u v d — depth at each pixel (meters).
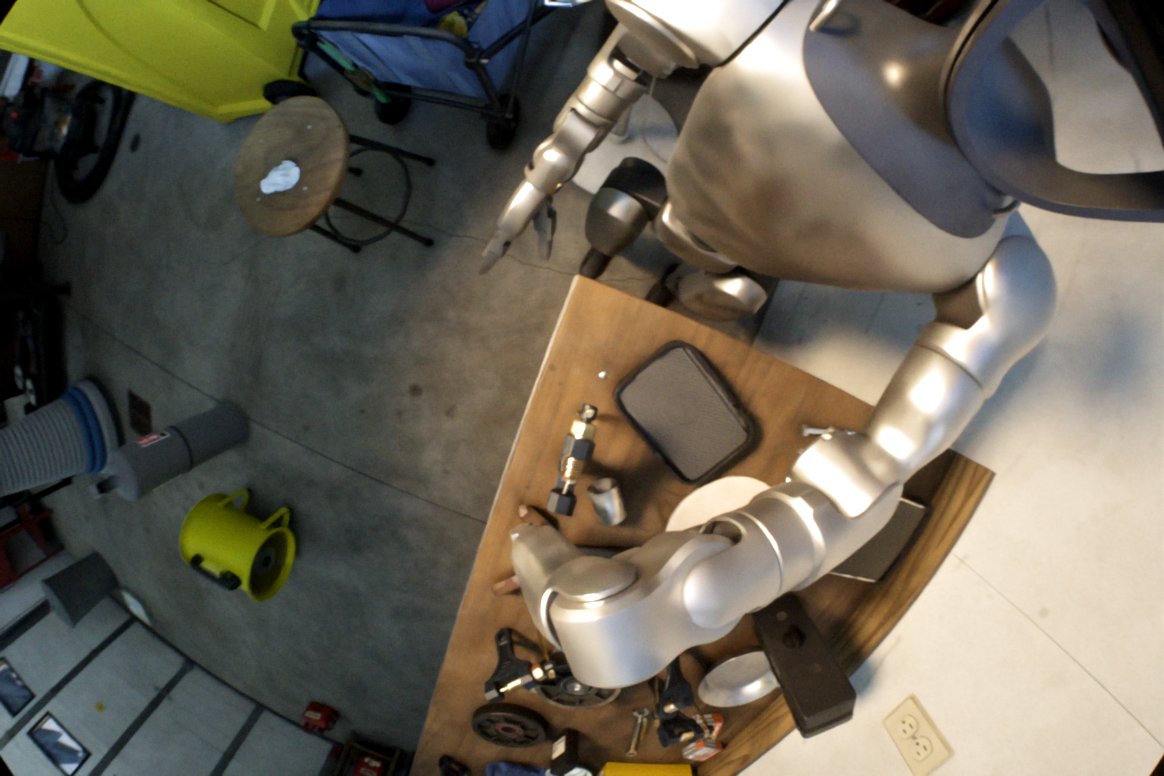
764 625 0.446
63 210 1.058
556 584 0.188
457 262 1.226
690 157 0.240
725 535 0.214
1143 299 0.178
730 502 0.433
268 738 1.794
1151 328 0.168
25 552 1.403
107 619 1.658
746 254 0.341
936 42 0.090
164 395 1.352
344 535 1.506
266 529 1.291
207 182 1.112
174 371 1.321
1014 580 0.282
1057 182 0.073
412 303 1.259
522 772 0.611
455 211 1.183
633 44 0.285
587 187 1.145
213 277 1.218
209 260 1.199
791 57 0.133
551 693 0.488
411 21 0.802
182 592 1.712
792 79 0.139
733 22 0.135
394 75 0.795
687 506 0.434
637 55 0.296
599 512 0.405
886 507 0.195
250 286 1.233
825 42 0.123
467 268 1.231
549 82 1.071
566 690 0.480
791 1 0.122
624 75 0.320
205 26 0.489
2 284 0.742
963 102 0.076
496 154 1.136
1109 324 0.227
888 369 0.643
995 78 0.076
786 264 0.285
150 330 1.268
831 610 0.491
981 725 0.226
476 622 0.490
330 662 1.764
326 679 1.819
